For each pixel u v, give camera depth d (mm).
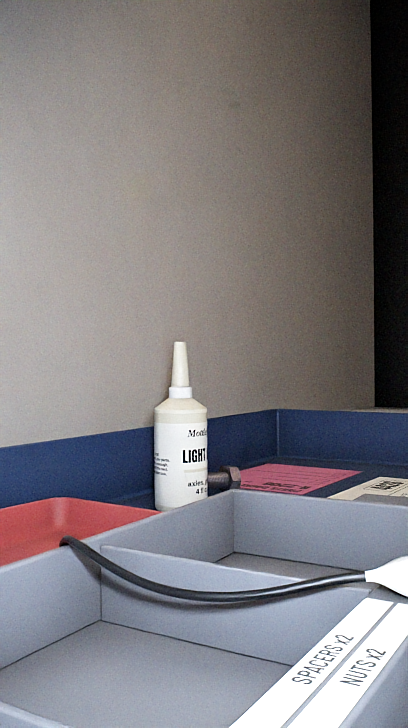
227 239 786
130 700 218
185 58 713
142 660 248
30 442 526
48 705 215
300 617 240
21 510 425
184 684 229
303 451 793
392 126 1264
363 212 1189
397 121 1259
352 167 1143
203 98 743
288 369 924
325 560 360
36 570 254
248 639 250
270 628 246
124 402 625
